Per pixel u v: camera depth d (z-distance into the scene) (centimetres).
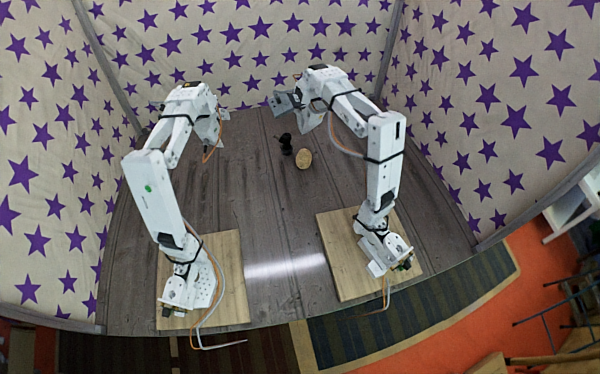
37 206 23.1
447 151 47.5
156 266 39.3
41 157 24.5
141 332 31.3
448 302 103.6
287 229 44.4
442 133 47.9
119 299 34.5
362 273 37.4
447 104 43.5
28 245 20.0
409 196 48.8
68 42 27.4
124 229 44.0
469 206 42.8
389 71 63.1
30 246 20.3
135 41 41.4
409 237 42.6
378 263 36.3
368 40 56.0
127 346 89.7
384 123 22.9
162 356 89.5
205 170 54.1
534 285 98.5
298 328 102.1
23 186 20.2
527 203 26.8
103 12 31.4
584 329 55.5
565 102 15.5
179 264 30.0
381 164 25.9
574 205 111.9
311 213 46.5
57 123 28.4
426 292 108.8
